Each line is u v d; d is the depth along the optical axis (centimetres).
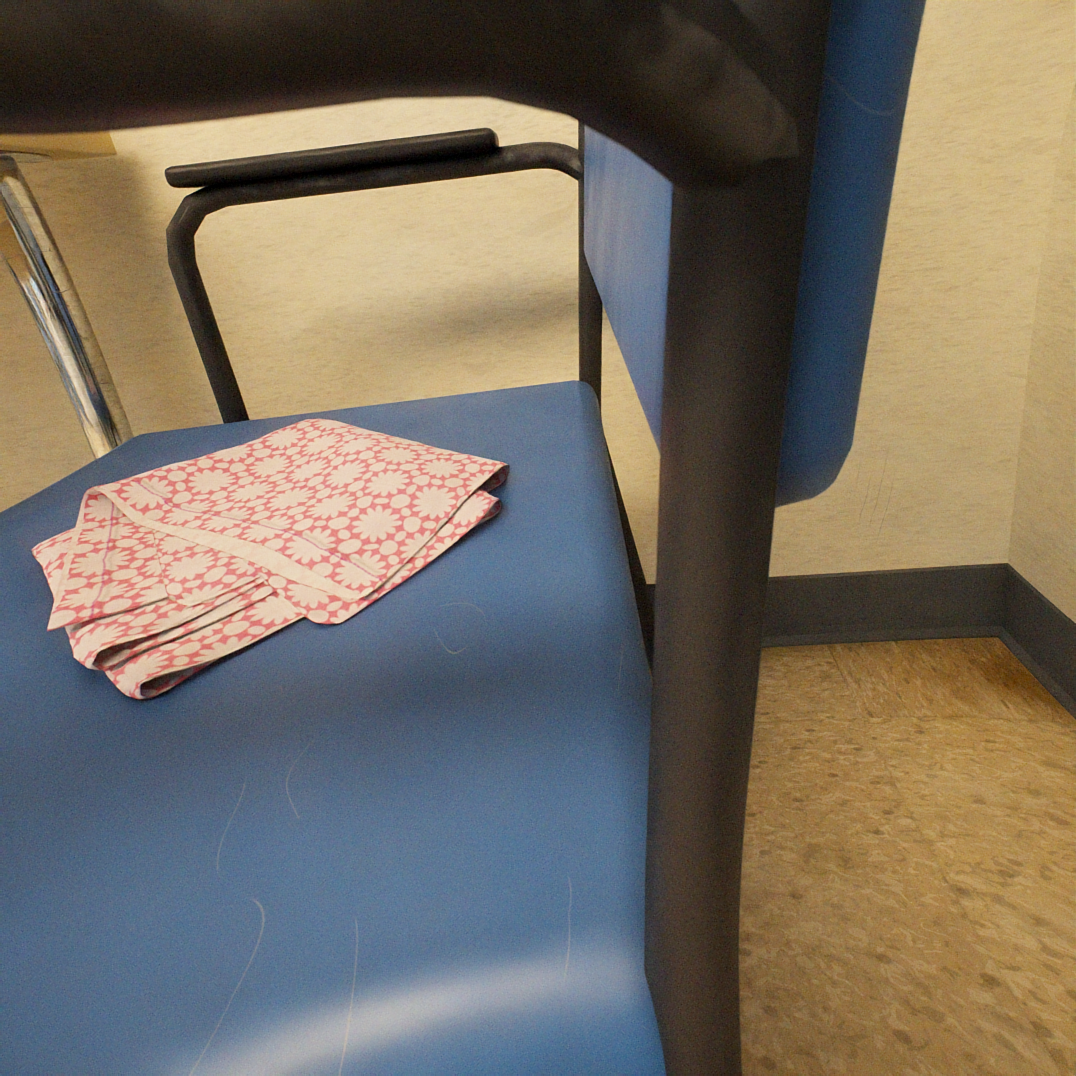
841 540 80.3
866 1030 51.5
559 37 6.5
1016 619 79.3
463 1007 15.4
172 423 80.1
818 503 78.8
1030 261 68.1
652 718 13.1
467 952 16.0
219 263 73.1
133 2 5.9
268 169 52.4
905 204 66.9
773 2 8.1
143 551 34.5
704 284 9.5
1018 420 73.9
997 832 61.6
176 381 78.2
